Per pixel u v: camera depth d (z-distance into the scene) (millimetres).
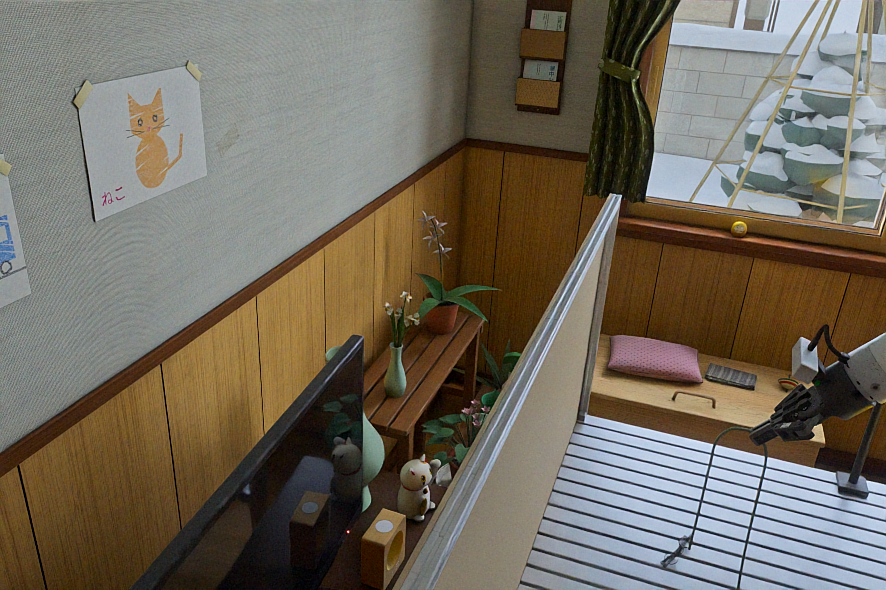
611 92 2539
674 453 1766
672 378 2525
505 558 1159
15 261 1024
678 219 2772
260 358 1715
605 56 2504
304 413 1327
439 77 2507
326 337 2035
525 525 1313
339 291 2060
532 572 1409
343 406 1514
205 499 1602
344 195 1978
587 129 2747
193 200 1373
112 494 1310
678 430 2433
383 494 1917
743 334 2843
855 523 1575
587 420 1872
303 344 1910
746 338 2845
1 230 994
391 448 2755
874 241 2576
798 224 2645
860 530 1556
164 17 1214
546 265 3006
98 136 1125
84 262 1147
